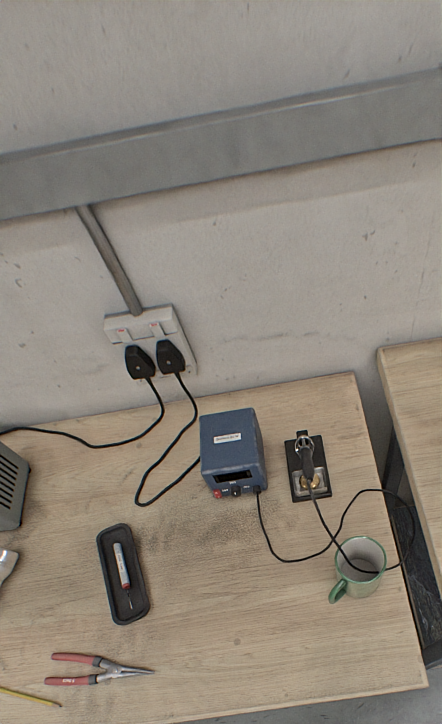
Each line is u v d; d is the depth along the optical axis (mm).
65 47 409
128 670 634
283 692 610
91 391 819
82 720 622
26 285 615
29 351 718
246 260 622
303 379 862
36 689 648
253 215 567
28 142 470
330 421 805
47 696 642
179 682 631
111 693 634
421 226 609
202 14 401
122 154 469
